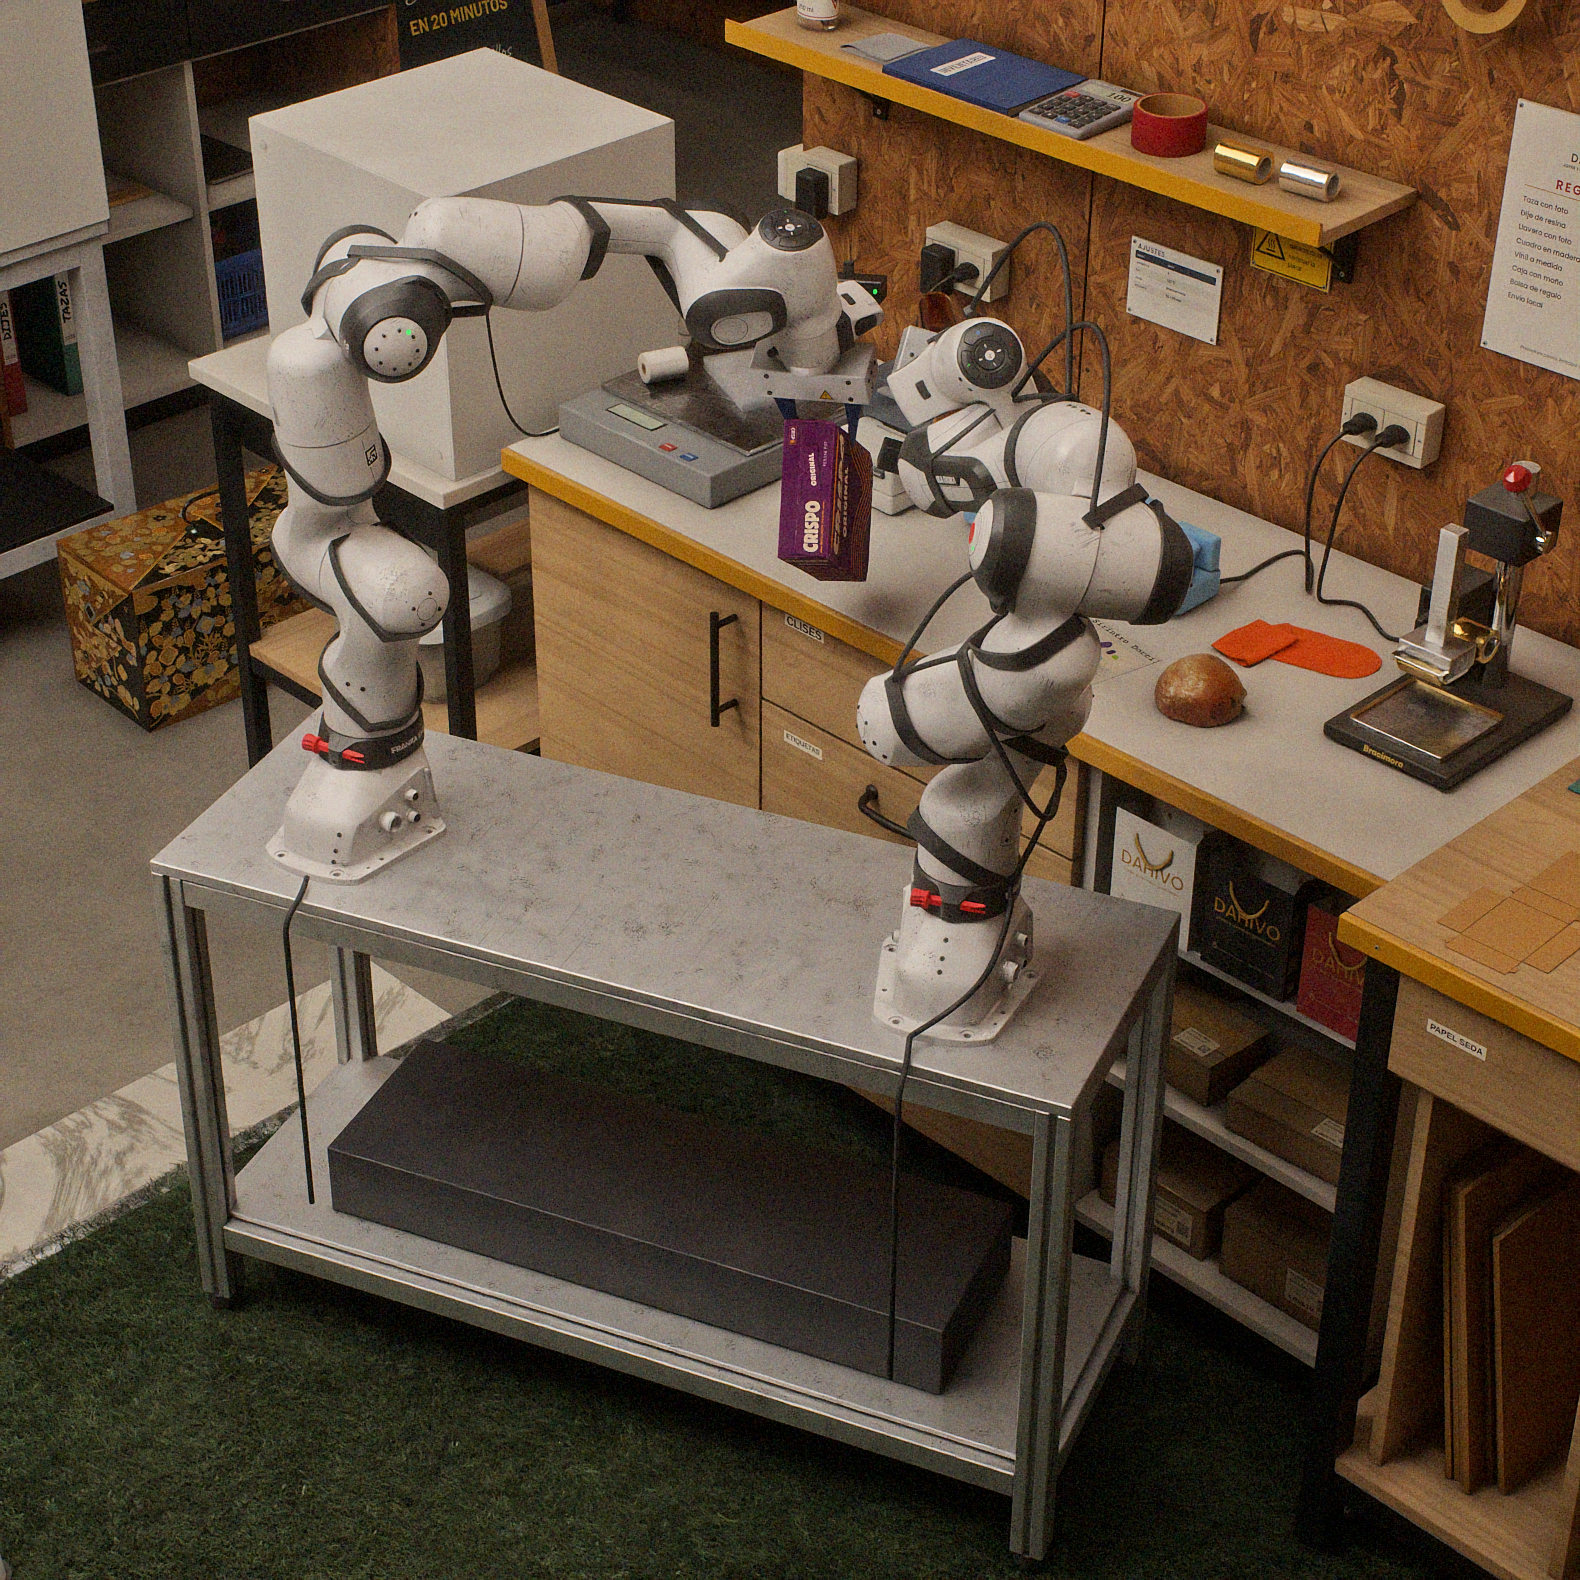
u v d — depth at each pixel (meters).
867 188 4.251
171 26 5.707
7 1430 3.736
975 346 3.188
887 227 4.251
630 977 3.356
